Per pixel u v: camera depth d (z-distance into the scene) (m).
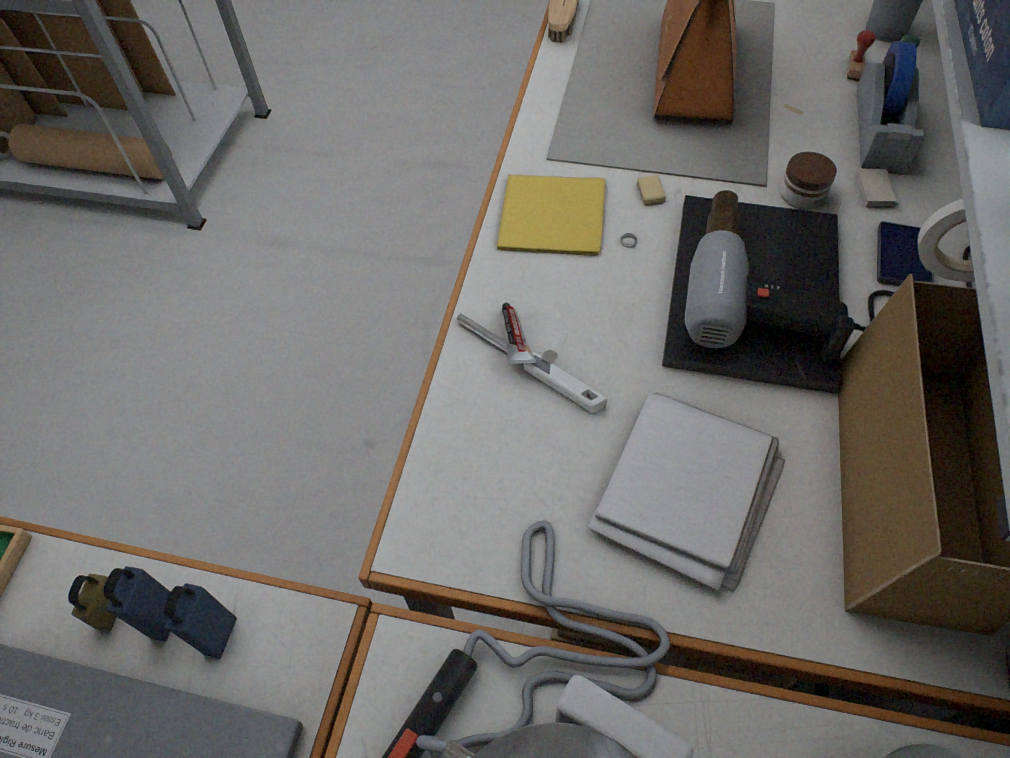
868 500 0.828
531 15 3.012
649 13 1.440
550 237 1.131
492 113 2.694
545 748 0.607
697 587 0.850
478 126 2.659
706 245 1.011
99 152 2.361
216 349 2.179
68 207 2.523
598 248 1.117
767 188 1.182
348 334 2.189
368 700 0.798
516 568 0.870
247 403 2.075
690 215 1.130
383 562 0.880
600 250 1.126
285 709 0.891
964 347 0.922
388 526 0.903
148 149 2.337
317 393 2.084
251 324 2.223
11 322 2.264
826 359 0.970
